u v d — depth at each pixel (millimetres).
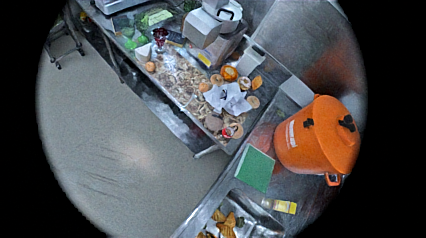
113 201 1168
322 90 845
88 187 1157
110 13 942
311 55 777
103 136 1396
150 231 1131
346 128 539
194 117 775
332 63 719
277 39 858
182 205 1300
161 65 873
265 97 967
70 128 1334
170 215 1235
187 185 1394
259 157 759
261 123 874
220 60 878
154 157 1437
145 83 1535
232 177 689
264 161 756
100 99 1553
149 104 1448
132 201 1211
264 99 957
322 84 825
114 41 881
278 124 903
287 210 572
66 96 1459
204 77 914
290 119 763
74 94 1495
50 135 1237
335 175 727
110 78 1695
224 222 813
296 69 888
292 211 562
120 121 1508
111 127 1456
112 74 1725
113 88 1650
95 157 1291
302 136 617
